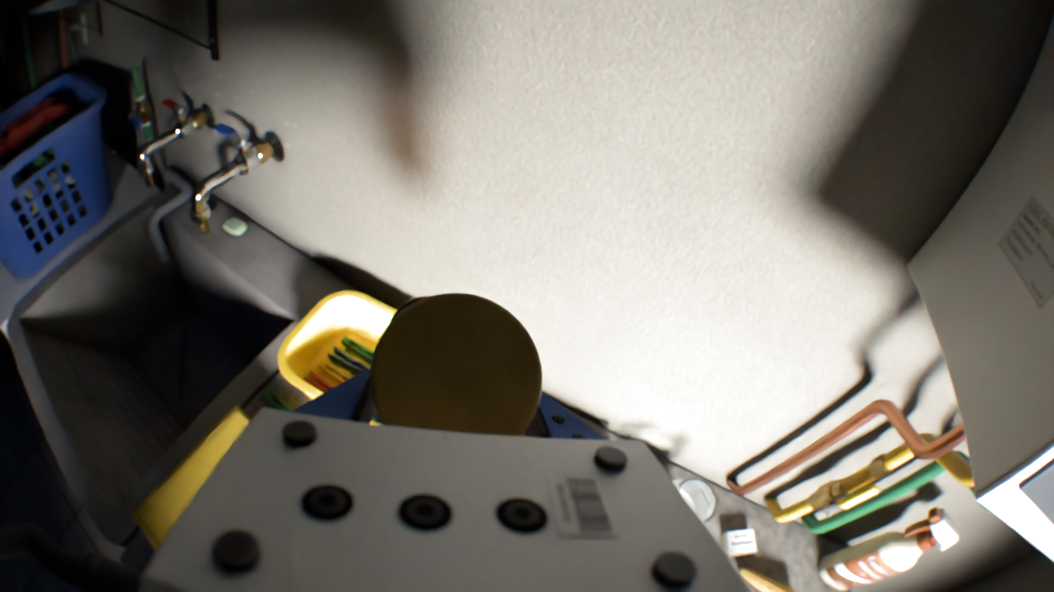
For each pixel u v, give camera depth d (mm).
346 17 350
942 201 210
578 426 109
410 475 60
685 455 553
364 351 567
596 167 353
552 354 542
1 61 429
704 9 229
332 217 574
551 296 478
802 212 287
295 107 465
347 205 541
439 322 106
